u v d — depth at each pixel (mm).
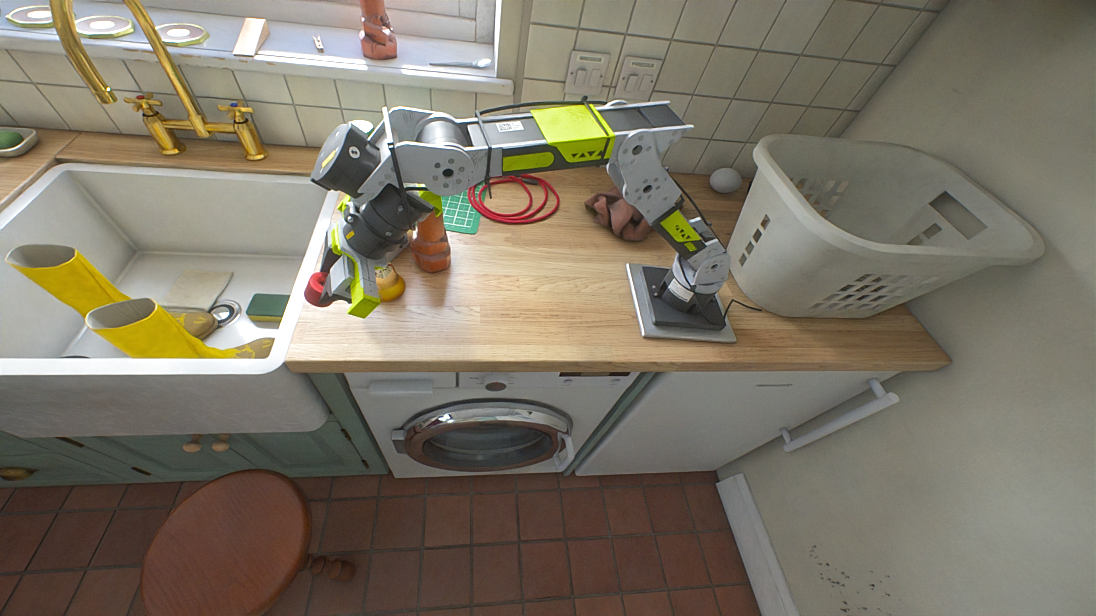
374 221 428
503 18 784
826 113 981
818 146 785
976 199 731
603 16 786
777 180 674
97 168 848
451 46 944
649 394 864
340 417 881
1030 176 686
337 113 903
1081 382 626
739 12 795
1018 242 665
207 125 854
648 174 458
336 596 1156
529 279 787
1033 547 676
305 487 1319
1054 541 652
